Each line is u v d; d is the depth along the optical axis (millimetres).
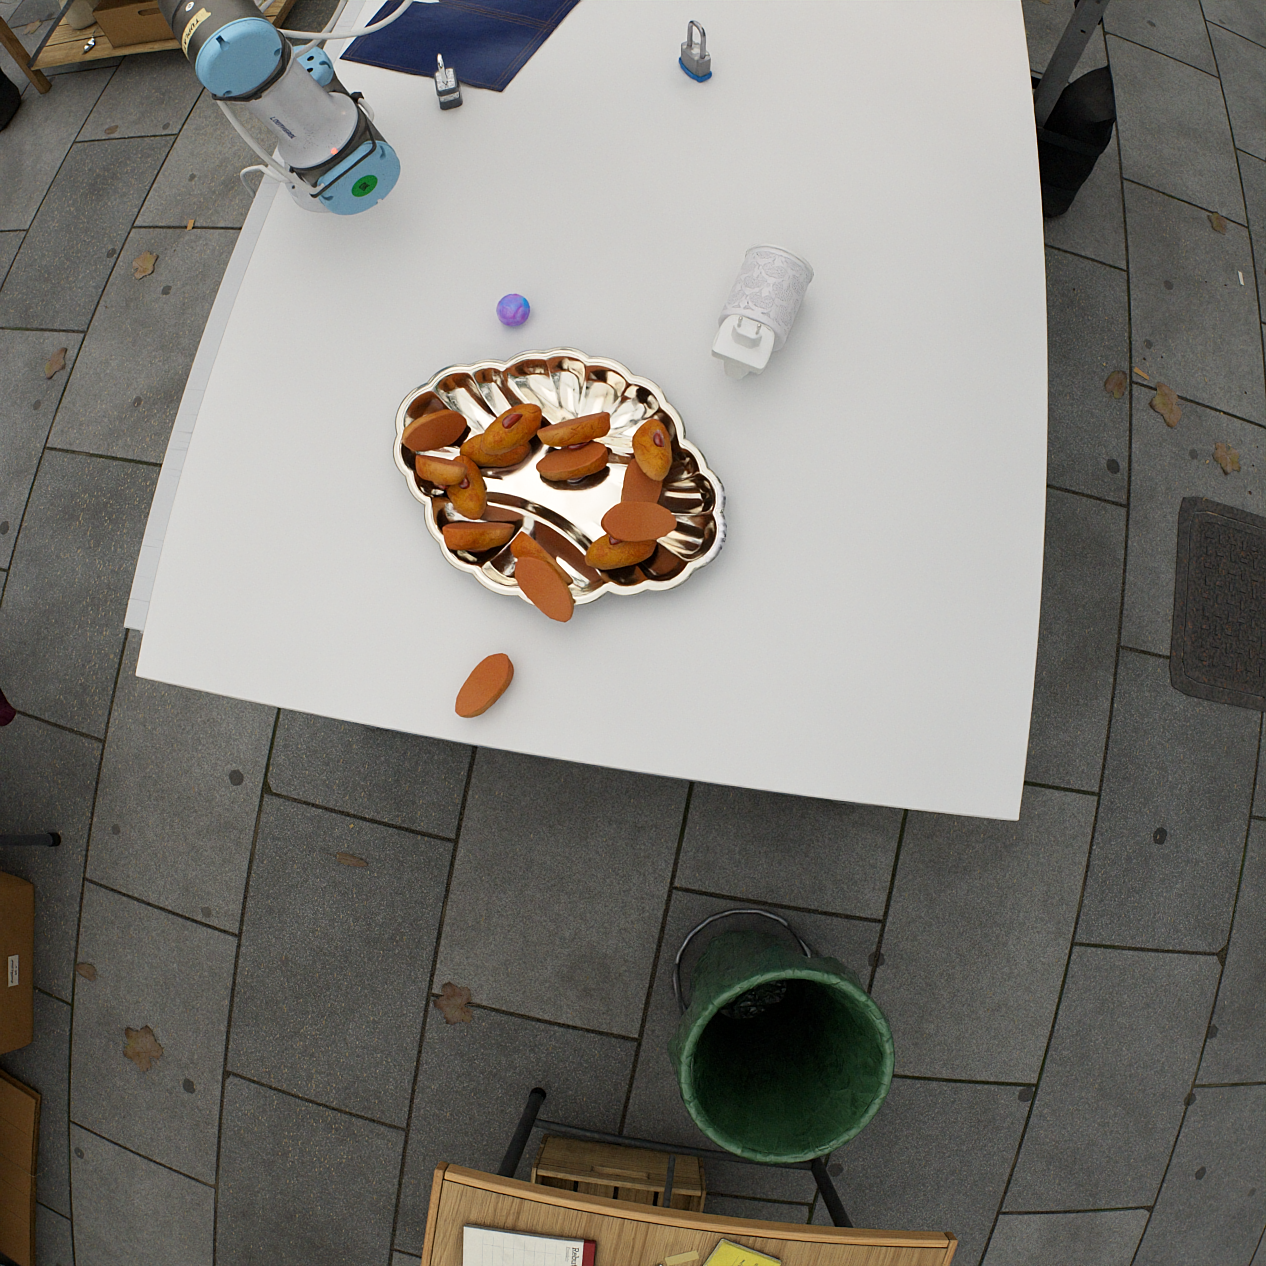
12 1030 1537
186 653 934
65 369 1891
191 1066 1626
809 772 919
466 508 925
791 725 927
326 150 798
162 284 1926
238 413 982
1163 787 1740
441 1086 1634
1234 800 1734
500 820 1727
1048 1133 1614
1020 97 1071
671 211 1026
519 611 944
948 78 1073
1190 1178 1581
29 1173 1513
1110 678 1778
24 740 1738
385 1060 1642
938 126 1056
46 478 1842
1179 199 1991
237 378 989
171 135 2014
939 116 1059
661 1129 1624
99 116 2037
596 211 1025
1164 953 1679
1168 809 1732
